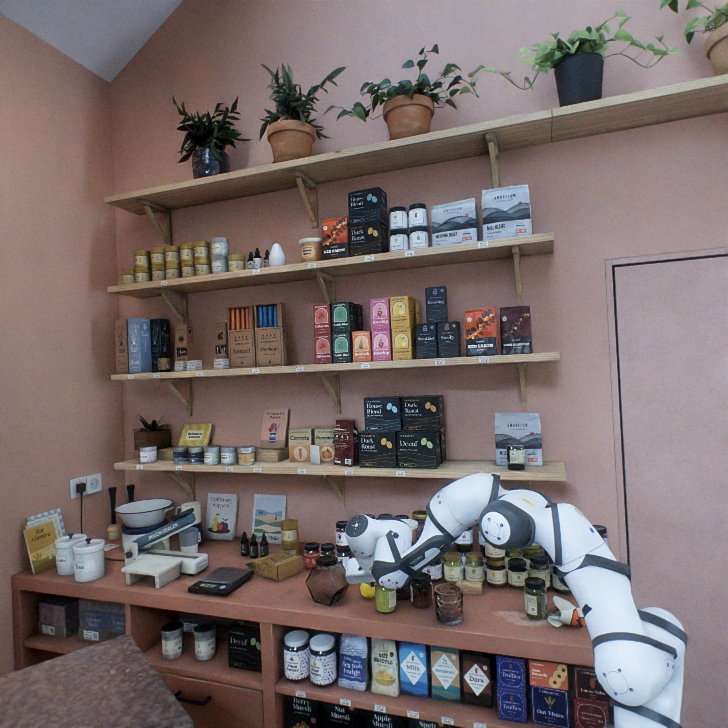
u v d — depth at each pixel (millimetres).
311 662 1632
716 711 1752
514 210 1779
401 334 1902
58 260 2284
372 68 2152
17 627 2003
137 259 2304
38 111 2226
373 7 2150
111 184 2591
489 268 1997
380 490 2143
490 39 1994
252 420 2343
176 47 2478
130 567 1873
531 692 1420
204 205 2427
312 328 2244
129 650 1375
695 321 1770
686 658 1781
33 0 2115
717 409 1750
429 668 1659
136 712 1118
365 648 1614
